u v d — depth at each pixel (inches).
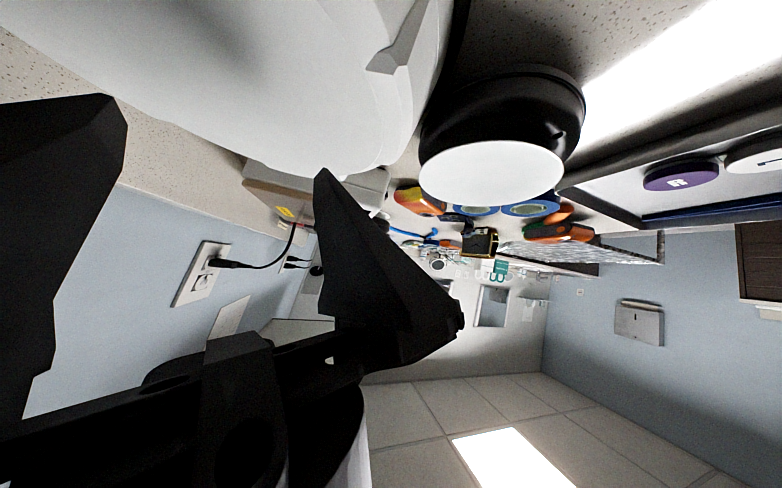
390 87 2.28
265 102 2.78
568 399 74.56
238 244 13.57
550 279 104.98
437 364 75.53
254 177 6.05
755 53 2.87
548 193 7.48
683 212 7.37
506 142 3.05
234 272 14.40
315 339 2.24
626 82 3.51
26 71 3.10
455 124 3.52
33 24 2.14
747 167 4.37
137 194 6.13
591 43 3.04
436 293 2.30
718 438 53.01
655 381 64.97
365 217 2.53
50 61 3.29
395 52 2.04
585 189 7.04
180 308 9.92
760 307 45.33
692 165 4.81
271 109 2.90
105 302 6.29
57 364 5.58
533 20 2.88
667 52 3.01
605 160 5.39
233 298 15.77
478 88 3.23
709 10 2.53
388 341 2.03
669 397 61.68
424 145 4.29
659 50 3.00
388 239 2.49
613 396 72.22
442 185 5.02
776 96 3.37
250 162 6.03
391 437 46.42
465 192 5.29
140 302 7.54
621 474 45.81
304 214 10.91
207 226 9.82
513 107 3.05
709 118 3.93
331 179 2.68
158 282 8.05
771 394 48.90
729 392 53.60
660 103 3.78
